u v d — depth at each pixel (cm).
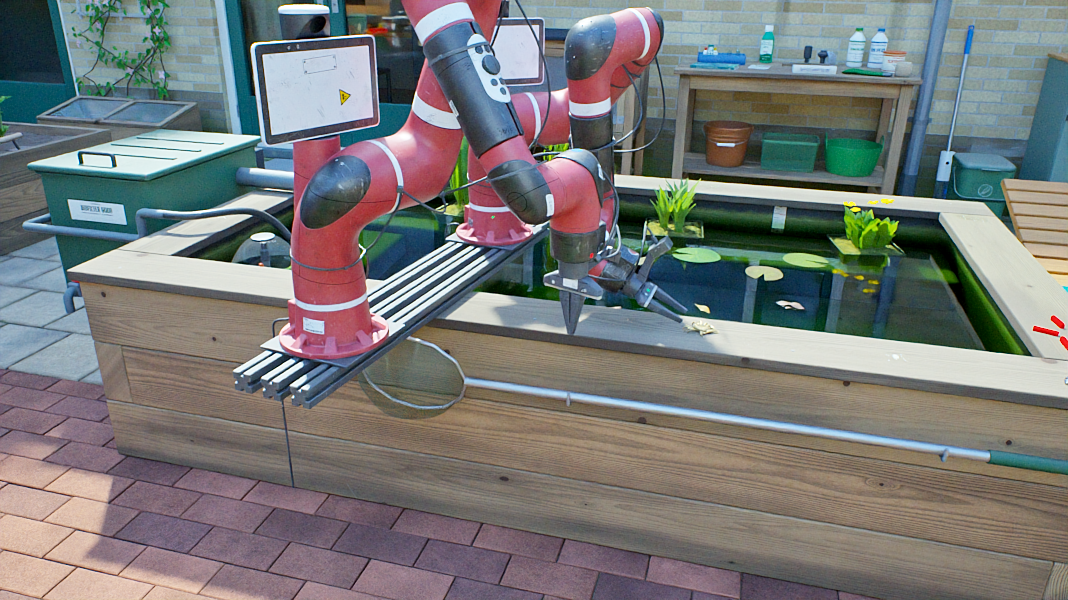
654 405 166.5
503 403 180.9
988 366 156.2
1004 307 186.6
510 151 115.0
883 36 420.8
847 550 171.0
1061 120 388.6
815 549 173.0
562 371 173.1
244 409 202.1
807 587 176.8
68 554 183.6
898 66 388.5
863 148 438.6
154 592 173.0
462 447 188.2
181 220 245.2
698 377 165.0
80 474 212.4
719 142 435.4
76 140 401.9
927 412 154.8
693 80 412.9
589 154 126.8
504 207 206.4
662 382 167.7
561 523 188.8
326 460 201.2
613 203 179.0
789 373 157.9
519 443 183.4
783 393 161.3
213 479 211.0
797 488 168.6
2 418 237.9
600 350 168.7
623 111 426.7
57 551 184.5
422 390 170.2
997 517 159.1
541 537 191.3
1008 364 157.1
